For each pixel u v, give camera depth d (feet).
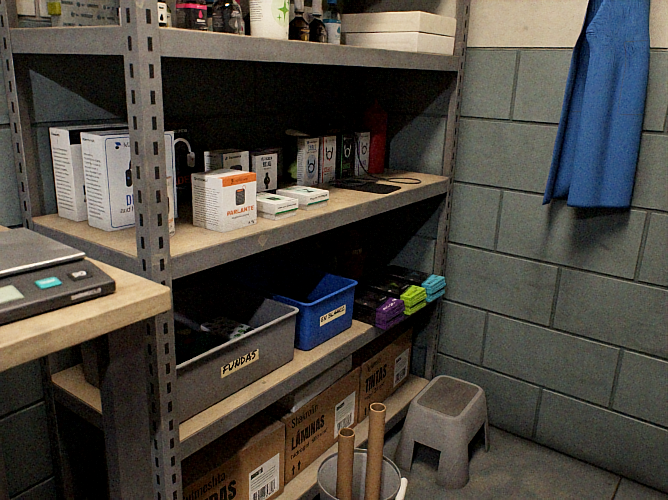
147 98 2.824
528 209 5.598
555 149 4.850
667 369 5.161
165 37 2.847
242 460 4.274
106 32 2.864
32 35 3.272
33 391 4.138
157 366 3.223
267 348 4.209
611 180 4.872
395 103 6.209
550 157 5.369
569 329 5.612
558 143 4.856
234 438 4.393
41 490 4.349
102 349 2.400
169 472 3.459
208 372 3.755
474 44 5.565
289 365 4.439
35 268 2.271
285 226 3.893
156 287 2.425
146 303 2.331
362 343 5.077
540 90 5.294
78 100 3.977
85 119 4.045
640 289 5.153
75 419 4.466
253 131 5.401
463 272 6.159
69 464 4.475
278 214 3.991
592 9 4.722
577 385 5.685
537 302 5.744
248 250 3.643
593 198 4.876
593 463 5.757
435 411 5.423
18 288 2.145
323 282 5.259
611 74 4.617
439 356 6.571
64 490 4.348
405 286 5.702
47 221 3.761
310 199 4.273
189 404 3.680
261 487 4.527
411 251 6.491
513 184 5.632
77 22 3.526
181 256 3.210
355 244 6.214
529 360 5.929
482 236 5.942
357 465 4.805
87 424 4.563
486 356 6.213
